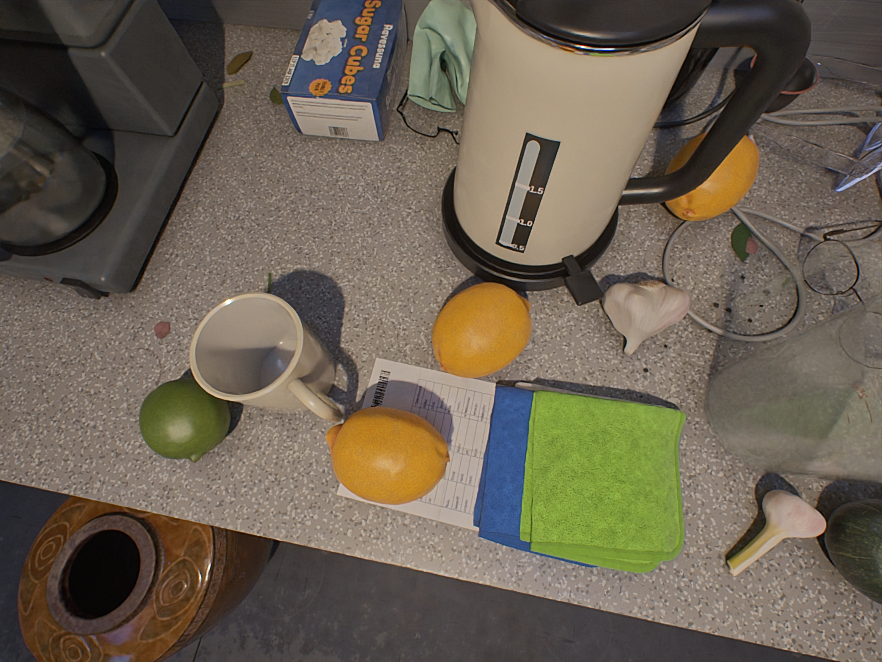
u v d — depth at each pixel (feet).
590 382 1.135
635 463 0.984
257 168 1.441
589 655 3.346
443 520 1.026
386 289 1.258
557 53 0.639
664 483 0.992
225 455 1.101
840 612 0.931
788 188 1.334
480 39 0.758
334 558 3.659
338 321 1.226
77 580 2.732
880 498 1.009
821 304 1.191
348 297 1.253
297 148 1.467
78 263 1.176
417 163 1.424
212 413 1.001
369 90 1.314
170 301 1.270
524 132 0.781
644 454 0.996
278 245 1.327
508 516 0.972
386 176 1.409
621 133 0.760
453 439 1.094
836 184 1.333
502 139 0.829
